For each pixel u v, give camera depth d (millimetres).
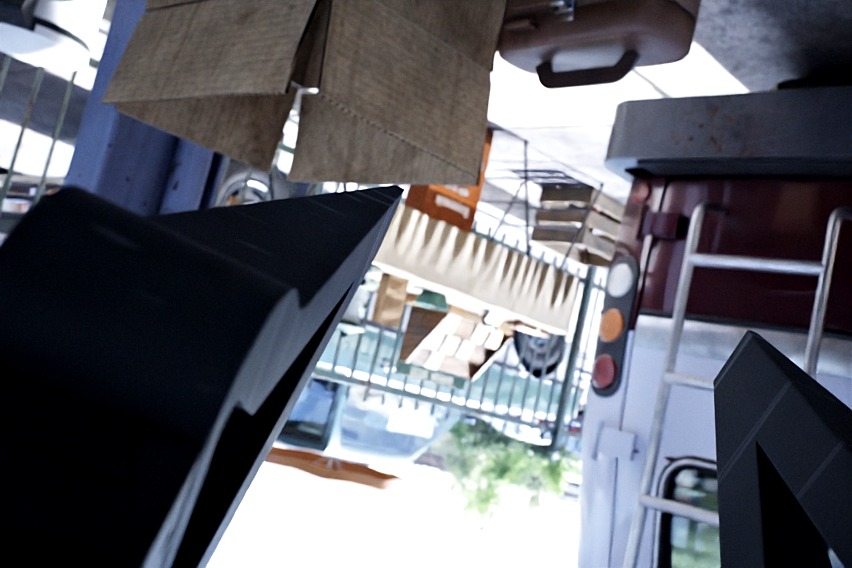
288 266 99
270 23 863
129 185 2076
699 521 1998
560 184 5106
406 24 898
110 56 2058
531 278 4466
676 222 2323
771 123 2139
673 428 2211
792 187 2167
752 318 2150
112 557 61
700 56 3122
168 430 71
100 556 61
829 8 2621
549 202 5164
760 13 2742
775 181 2198
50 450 66
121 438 69
